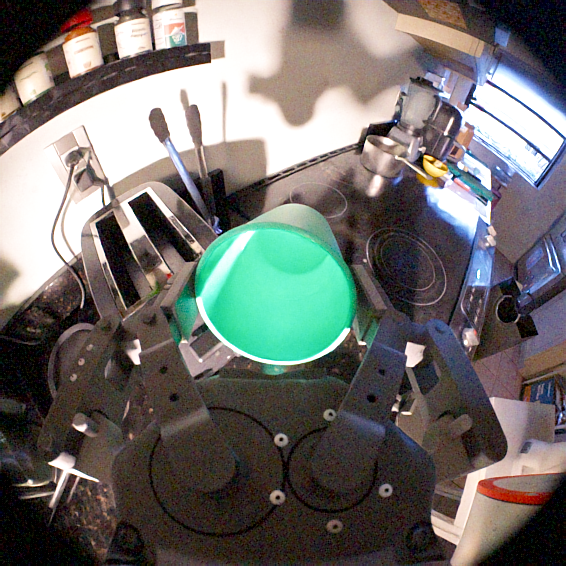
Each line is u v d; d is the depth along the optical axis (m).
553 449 0.143
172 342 0.058
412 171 0.736
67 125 0.163
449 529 0.192
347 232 0.497
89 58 0.098
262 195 0.547
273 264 0.193
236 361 0.336
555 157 0.899
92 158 0.229
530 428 0.250
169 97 0.258
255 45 0.269
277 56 0.316
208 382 0.055
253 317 0.138
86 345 0.056
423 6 0.205
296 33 0.285
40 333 0.279
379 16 0.318
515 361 1.231
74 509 0.135
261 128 0.454
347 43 0.372
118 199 0.251
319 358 0.349
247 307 0.141
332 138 0.681
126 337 0.068
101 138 0.222
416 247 0.496
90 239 0.210
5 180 0.123
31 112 0.083
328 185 0.597
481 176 0.940
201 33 0.194
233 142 0.431
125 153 0.274
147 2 0.099
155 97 0.241
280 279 0.187
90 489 0.173
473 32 0.205
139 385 0.295
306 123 0.542
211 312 0.111
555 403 0.655
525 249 1.672
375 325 0.082
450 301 0.419
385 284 0.428
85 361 0.051
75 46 0.073
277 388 0.055
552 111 0.609
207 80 0.278
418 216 0.568
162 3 0.096
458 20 0.189
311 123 0.555
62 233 0.259
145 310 0.074
